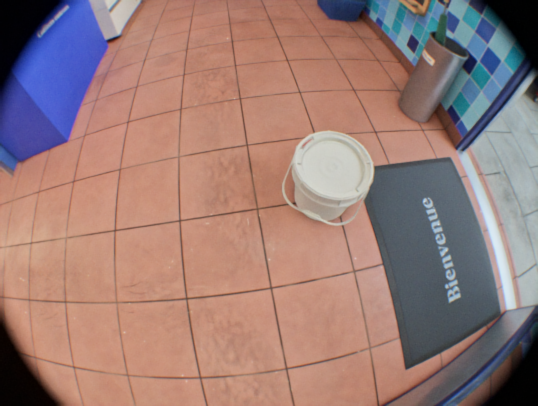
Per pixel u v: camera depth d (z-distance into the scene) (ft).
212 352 2.544
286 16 5.314
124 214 3.186
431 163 3.555
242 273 2.925
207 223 3.158
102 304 2.683
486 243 3.041
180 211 3.216
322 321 2.707
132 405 2.155
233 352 2.554
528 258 2.895
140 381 2.318
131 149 3.613
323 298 2.814
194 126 3.766
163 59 4.566
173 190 3.333
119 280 2.828
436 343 2.500
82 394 2.096
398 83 4.320
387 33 4.653
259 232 3.123
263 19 5.222
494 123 4.123
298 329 2.673
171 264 2.943
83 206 3.222
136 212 3.201
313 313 2.746
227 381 2.405
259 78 4.213
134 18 5.760
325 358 2.529
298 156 2.627
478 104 2.874
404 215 3.201
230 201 3.277
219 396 2.320
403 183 3.394
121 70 4.511
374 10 4.738
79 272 2.828
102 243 3.012
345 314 2.735
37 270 2.772
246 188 3.351
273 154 3.561
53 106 3.170
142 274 2.877
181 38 4.912
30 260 2.822
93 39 4.219
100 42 4.589
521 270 2.821
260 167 3.476
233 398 2.317
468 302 2.686
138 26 5.439
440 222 3.162
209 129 3.738
